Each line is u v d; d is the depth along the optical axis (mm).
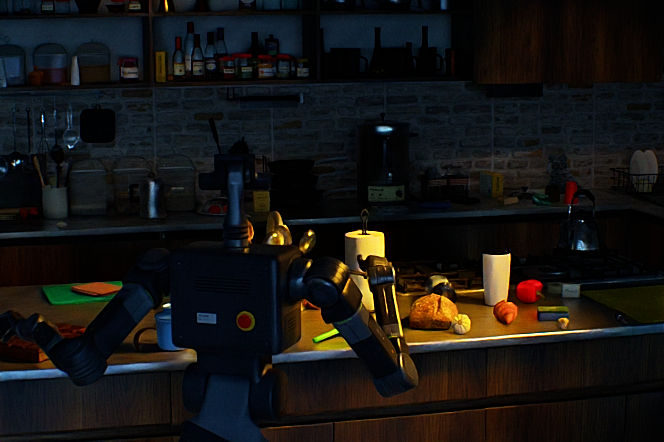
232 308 3075
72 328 3730
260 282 3043
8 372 3414
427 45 6476
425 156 6825
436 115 6811
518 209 6345
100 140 6312
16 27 6188
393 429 3740
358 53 6368
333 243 6153
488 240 6351
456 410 3797
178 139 6483
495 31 6458
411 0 6664
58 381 3472
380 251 4071
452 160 6870
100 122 6297
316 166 6687
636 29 6651
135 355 3576
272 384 3098
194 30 6409
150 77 6084
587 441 3909
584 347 3856
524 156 6969
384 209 6269
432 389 3751
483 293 4345
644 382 3934
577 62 6595
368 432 3722
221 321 3088
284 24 6518
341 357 3644
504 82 6511
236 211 3106
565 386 3860
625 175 7142
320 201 6635
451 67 6507
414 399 3742
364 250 4045
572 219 4782
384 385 3213
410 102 6762
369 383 3699
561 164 6880
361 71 6656
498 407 3820
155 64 6386
